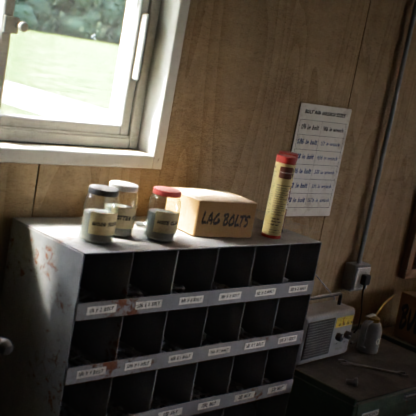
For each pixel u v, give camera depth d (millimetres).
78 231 2095
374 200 3173
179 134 2455
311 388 2639
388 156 3217
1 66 2098
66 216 2253
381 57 3025
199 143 2519
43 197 2187
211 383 2433
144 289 2199
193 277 2277
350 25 2859
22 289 2081
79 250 1923
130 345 2240
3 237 2136
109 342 2074
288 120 2768
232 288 2285
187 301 2175
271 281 2462
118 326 2049
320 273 3112
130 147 2434
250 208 2357
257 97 2639
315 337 2783
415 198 3427
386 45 3026
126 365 2084
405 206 3391
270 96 2678
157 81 2391
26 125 2190
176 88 2401
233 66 2533
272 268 2459
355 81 2957
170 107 2399
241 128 2626
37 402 2039
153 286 2175
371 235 3277
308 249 2547
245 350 2392
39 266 2030
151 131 2410
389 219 3335
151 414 2193
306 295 2554
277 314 2633
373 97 3054
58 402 1979
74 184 2244
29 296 2060
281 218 2425
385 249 3372
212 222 2291
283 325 2617
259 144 2701
